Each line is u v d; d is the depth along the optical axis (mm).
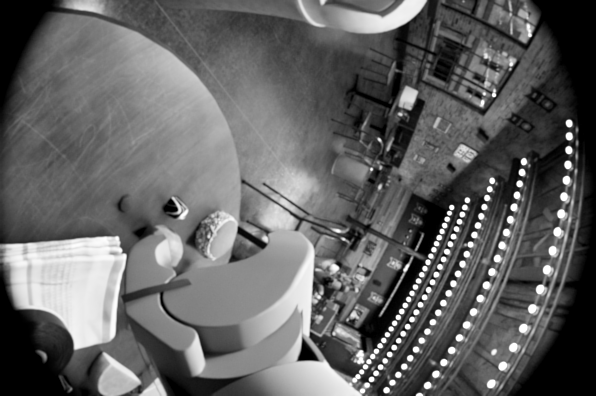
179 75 243
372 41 3832
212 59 1401
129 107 208
